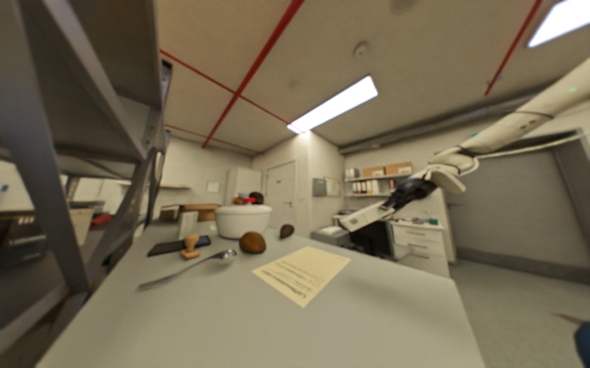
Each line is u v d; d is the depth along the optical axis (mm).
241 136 2384
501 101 1426
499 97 1444
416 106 1592
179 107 1644
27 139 91
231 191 2663
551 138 1435
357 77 1224
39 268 206
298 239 515
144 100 568
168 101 1544
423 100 1496
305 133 2085
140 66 433
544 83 1270
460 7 777
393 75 1201
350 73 1186
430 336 150
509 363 655
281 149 2552
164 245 430
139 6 298
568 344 745
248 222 492
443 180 310
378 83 1284
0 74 73
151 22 308
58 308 476
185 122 1964
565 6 754
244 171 2671
